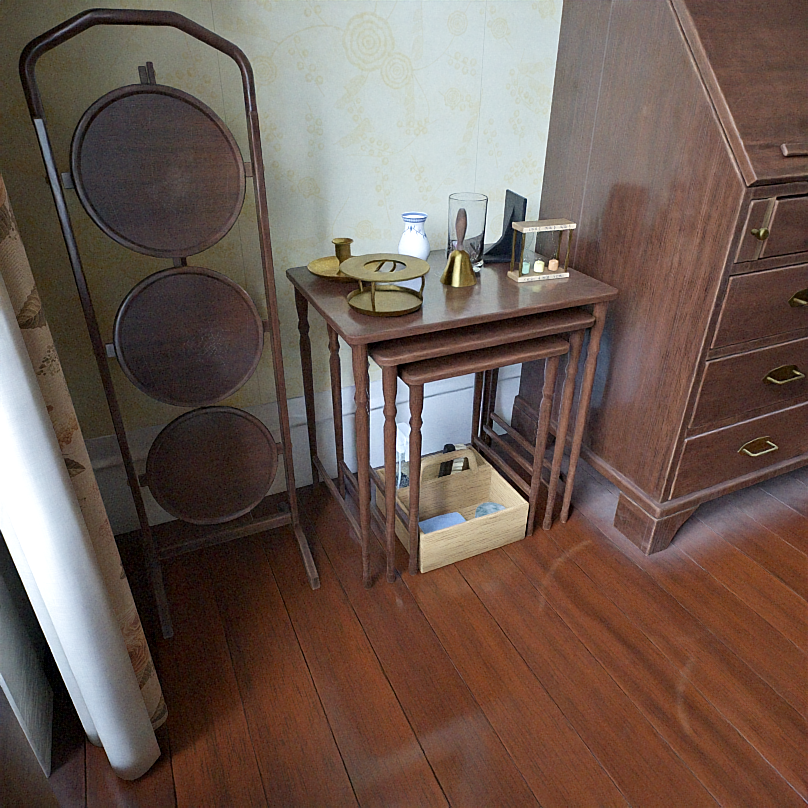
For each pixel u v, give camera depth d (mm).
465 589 1232
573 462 1326
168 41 1013
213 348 1037
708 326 1076
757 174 946
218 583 1239
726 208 997
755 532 1389
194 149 897
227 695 1024
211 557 1302
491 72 1271
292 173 1193
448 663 1082
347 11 1106
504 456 1642
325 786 898
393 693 1030
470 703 1016
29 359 610
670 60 1036
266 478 1197
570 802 883
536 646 1115
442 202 1357
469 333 1064
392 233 1340
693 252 1072
